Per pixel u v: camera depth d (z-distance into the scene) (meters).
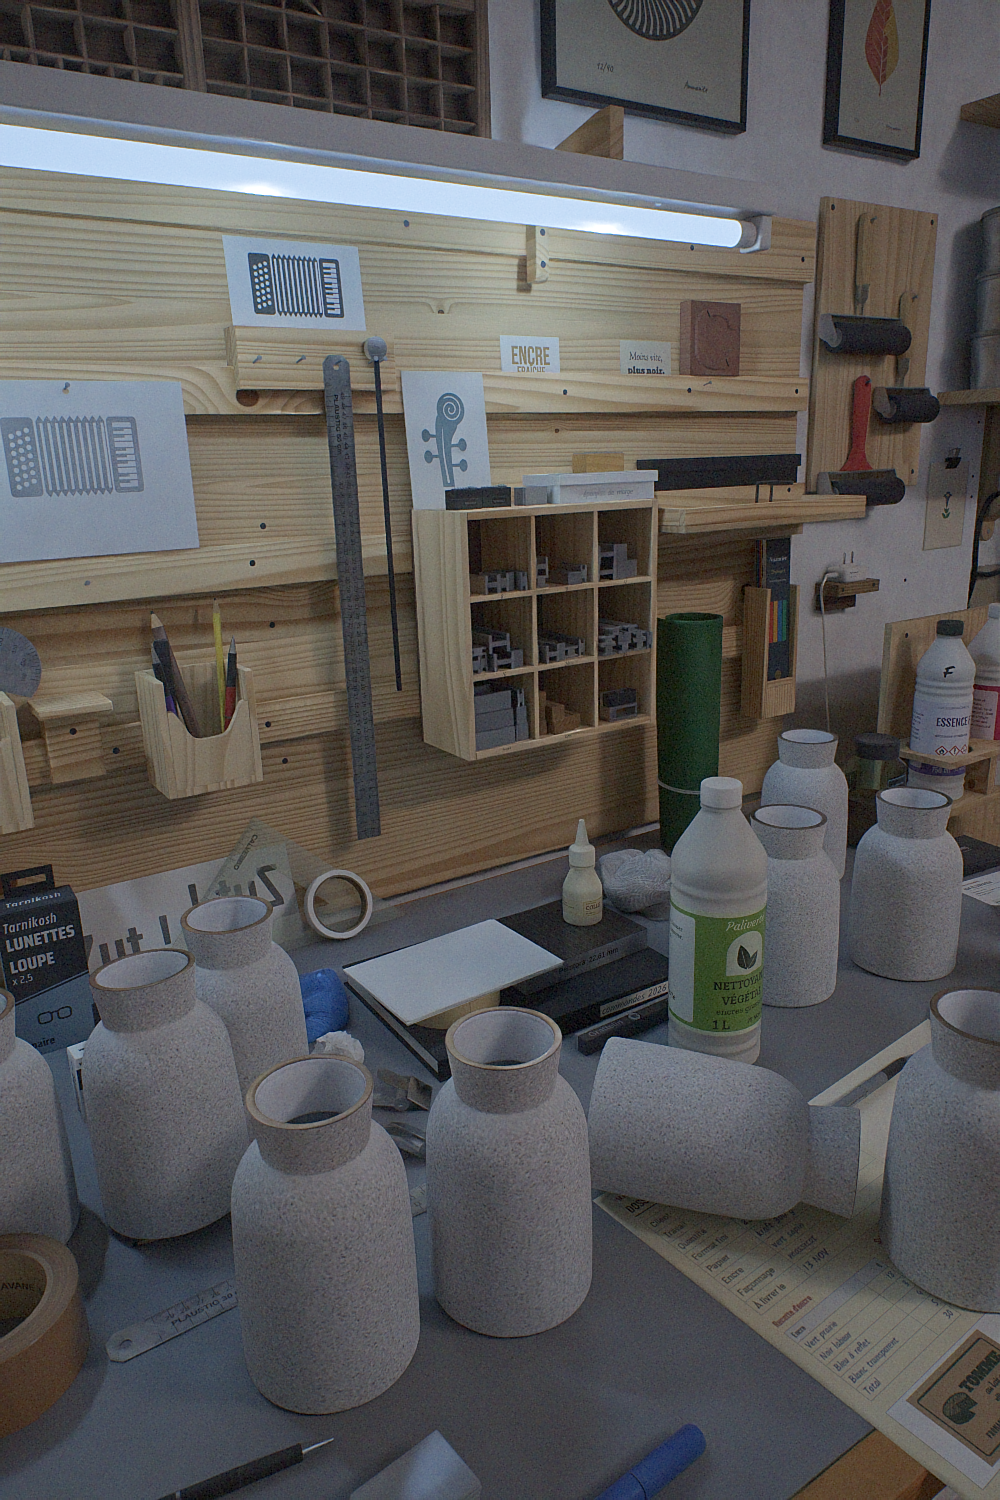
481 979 0.958
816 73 1.386
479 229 1.119
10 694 0.974
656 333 1.304
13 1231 0.676
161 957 0.752
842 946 1.106
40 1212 0.689
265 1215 0.557
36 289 0.914
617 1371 0.604
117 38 0.915
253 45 0.957
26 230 0.900
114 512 0.973
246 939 0.789
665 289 1.297
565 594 1.224
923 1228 0.641
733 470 1.388
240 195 0.975
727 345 1.347
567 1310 0.636
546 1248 0.614
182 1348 0.629
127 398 0.958
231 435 1.037
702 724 1.322
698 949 0.859
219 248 0.992
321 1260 0.554
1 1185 0.665
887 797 1.056
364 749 1.160
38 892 0.950
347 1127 0.560
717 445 1.403
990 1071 0.610
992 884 1.247
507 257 1.165
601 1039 0.925
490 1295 0.619
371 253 1.076
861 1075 0.878
